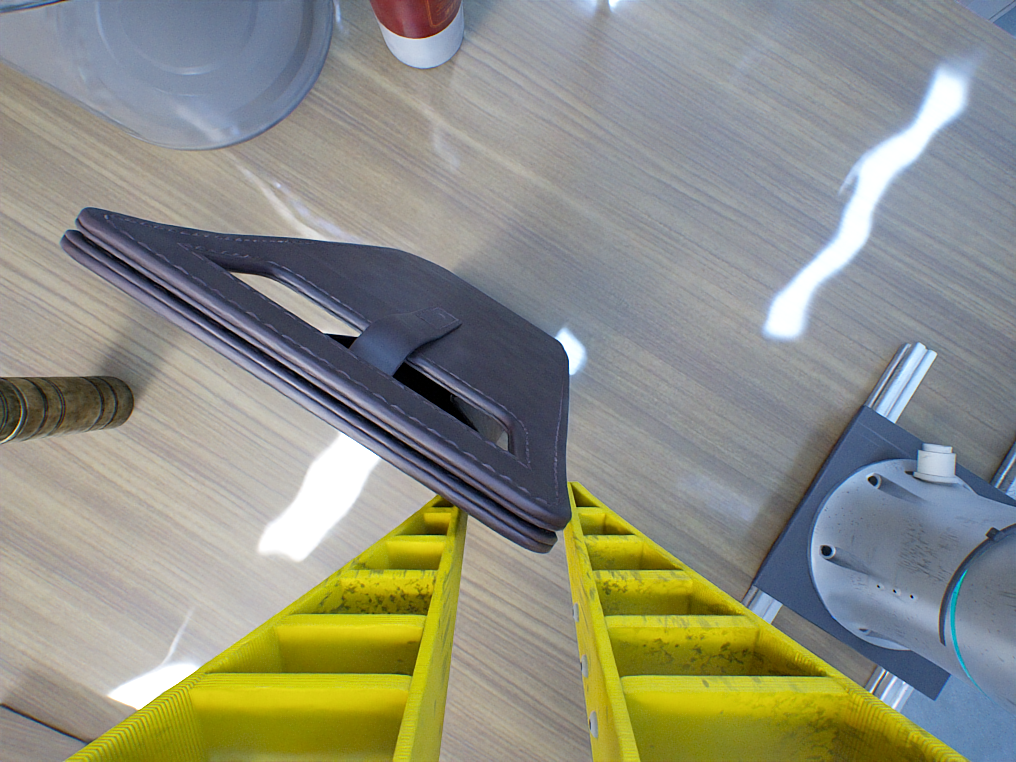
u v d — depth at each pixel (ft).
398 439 0.329
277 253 0.518
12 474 1.516
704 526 1.521
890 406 1.475
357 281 0.587
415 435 0.314
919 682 1.429
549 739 1.507
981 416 1.531
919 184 1.544
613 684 0.217
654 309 1.534
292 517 1.517
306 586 1.513
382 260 0.769
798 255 1.538
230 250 0.447
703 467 1.525
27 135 1.536
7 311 1.526
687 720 0.219
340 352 0.369
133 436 1.520
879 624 1.285
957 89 1.550
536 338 0.953
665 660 0.258
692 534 1.521
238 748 0.229
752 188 1.542
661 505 1.522
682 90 1.547
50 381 1.284
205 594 1.512
